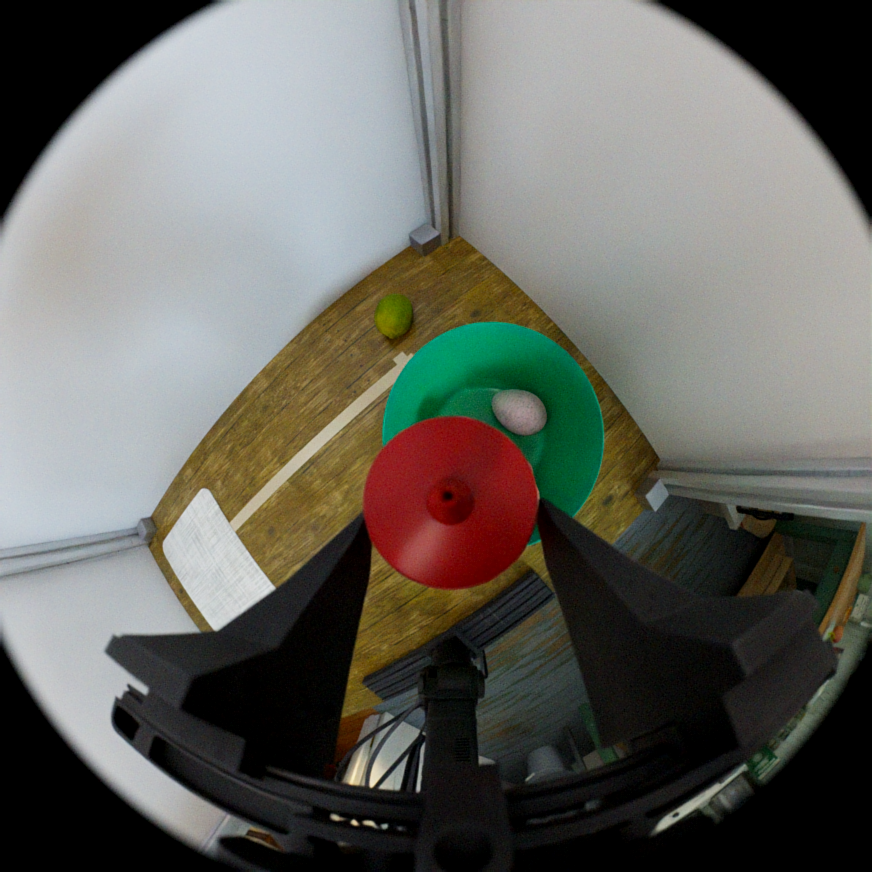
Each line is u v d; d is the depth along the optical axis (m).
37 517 0.140
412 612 0.420
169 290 0.209
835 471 0.087
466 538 0.073
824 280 0.052
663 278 0.207
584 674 0.057
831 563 0.349
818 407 0.101
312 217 0.282
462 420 0.082
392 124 0.216
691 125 0.067
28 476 0.115
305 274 0.361
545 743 1.023
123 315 0.175
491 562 0.072
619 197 0.178
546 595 0.393
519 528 0.074
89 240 0.087
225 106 0.092
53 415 0.139
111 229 0.101
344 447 0.444
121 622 0.260
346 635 0.068
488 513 0.075
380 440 0.442
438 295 0.455
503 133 0.205
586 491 0.312
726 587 1.039
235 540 0.440
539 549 0.419
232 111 0.101
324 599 0.061
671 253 0.178
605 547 0.063
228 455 0.453
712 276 0.154
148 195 0.110
